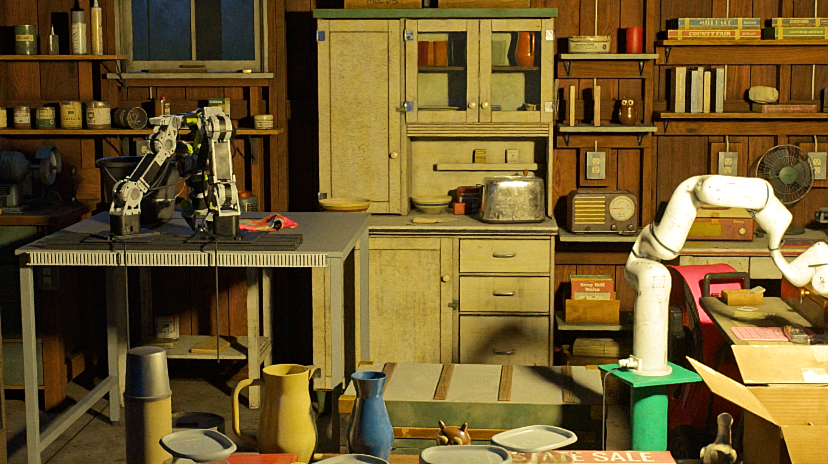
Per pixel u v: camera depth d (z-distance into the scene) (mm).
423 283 5779
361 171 6012
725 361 4965
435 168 6296
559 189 6379
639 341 3799
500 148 6265
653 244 3784
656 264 3771
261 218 5426
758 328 4127
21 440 5539
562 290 6443
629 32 6017
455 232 5692
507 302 5761
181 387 6386
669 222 3764
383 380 2729
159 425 2527
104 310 6591
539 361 5788
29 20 6419
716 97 5989
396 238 5753
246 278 6528
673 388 5382
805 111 5957
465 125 5972
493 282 5753
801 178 6029
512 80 6220
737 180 3690
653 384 3725
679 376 3778
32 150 6503
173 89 6425
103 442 5508
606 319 6047
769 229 3766
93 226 5204
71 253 4578
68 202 6178
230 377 6503
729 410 5078
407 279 5781
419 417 4187
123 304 5975
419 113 5955
